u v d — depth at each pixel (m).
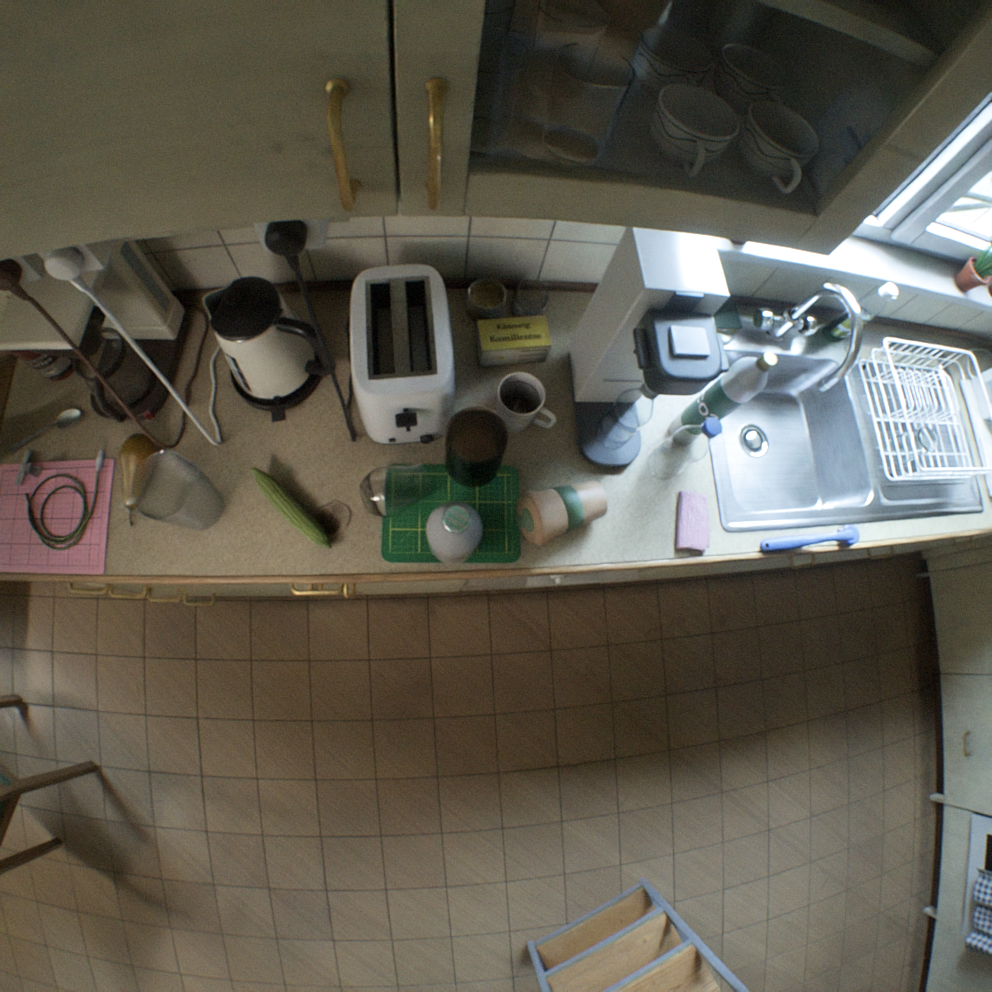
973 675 1.658
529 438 0.989
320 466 0.926
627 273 0.694
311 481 0.917
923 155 0.340
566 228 0.904
